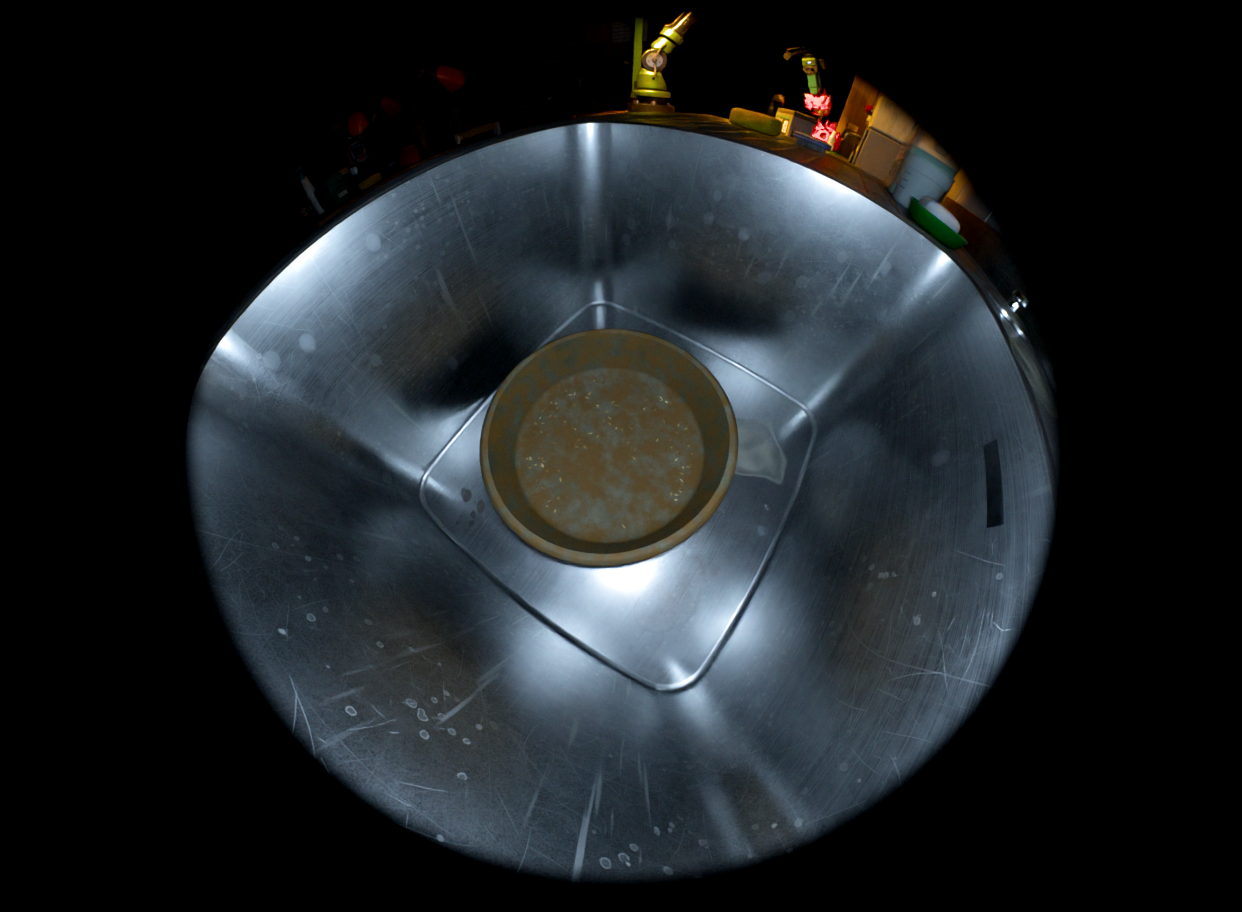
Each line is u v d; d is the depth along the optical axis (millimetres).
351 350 194
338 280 147
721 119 383
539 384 392
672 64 2110
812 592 208
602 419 400
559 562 332
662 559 336
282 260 101
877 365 273
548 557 334
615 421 399
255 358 107
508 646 191
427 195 168
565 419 399
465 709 95
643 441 388
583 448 382
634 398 414
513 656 181
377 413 256
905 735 51
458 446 389
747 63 1676
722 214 270
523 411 385
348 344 188
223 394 82
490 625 205
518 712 119
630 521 346
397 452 307
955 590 77
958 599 72
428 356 286
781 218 233
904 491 160
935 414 151
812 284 274
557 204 303
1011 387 76
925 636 80
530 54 895
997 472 77
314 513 127
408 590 159
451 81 615
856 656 117
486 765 67
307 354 153
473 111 887
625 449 383
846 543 203
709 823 70
